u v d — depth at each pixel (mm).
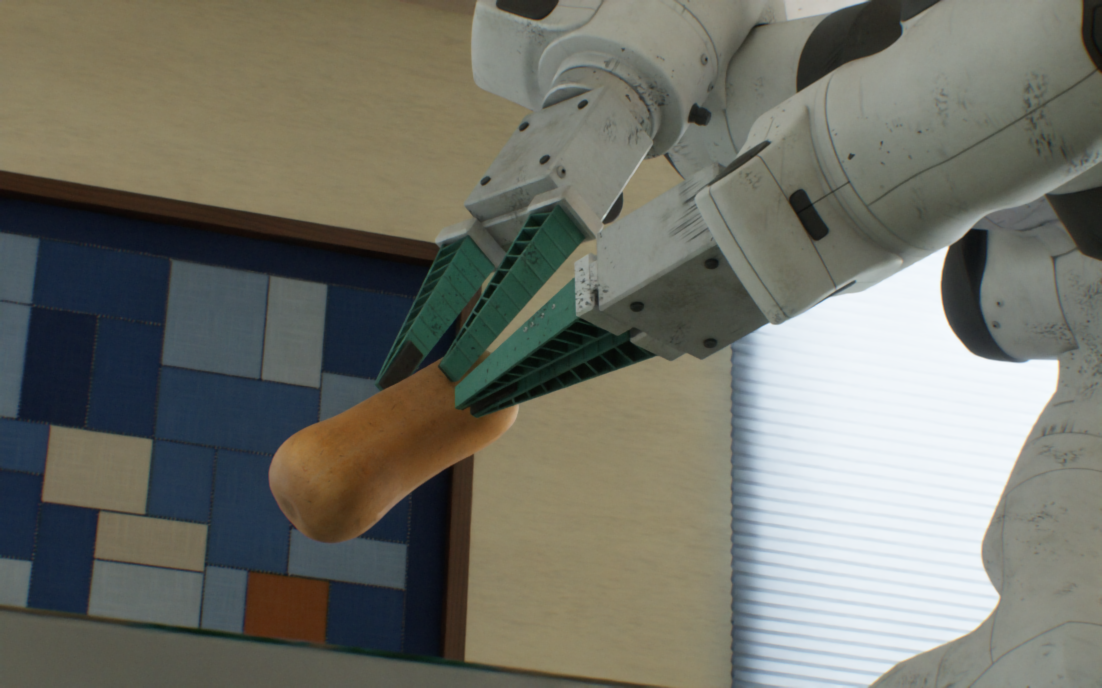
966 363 3841
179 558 3388
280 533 3442
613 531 3597
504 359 1263
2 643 441
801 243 1091
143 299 3519
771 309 1089
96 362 3464
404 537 3491
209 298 3547
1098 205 1155
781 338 3760
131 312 3507
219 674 449
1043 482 1760
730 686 3555
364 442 1294
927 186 1089
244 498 3446
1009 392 3840
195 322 3527
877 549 3674
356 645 3409
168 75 3681
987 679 1637
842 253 1101
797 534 3643
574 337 1238
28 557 3332
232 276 3571
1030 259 1815
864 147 1093
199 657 449
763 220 1084
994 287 1839
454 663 464
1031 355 1858
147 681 445
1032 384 3858
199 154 3645
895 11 1479
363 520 1295
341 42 3784
